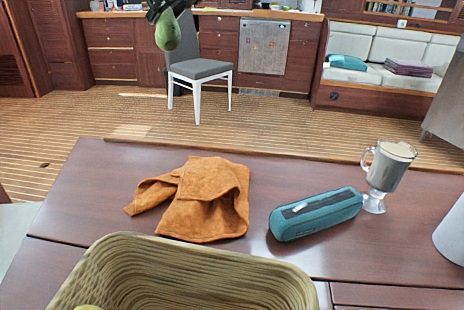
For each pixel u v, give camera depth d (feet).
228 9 8.250
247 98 9.471
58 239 1.429
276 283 1.071
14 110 8.389
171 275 1.179
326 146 6.868
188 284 1.180
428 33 8.257
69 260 1.320
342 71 7.983
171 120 7.861
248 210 1.637
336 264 1.354
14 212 2.724
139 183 1.792
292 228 1.390
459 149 6.986
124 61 9.685
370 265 1.343
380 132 7.669
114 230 1.511
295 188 1.882
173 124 7.649
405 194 1.838
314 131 7.545
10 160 5.945
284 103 9.210
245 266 1.072
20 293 1.146
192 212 1.546
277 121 7.995
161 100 9.145
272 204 1.741
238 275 1.099
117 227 1.531
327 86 8.222
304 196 1.812
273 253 1.417
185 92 9.827
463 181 1.981
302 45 8.381
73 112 8.268
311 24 7.962
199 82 6.923
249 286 1.112
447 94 6.148
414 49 8.604
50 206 1.643
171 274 1.177
